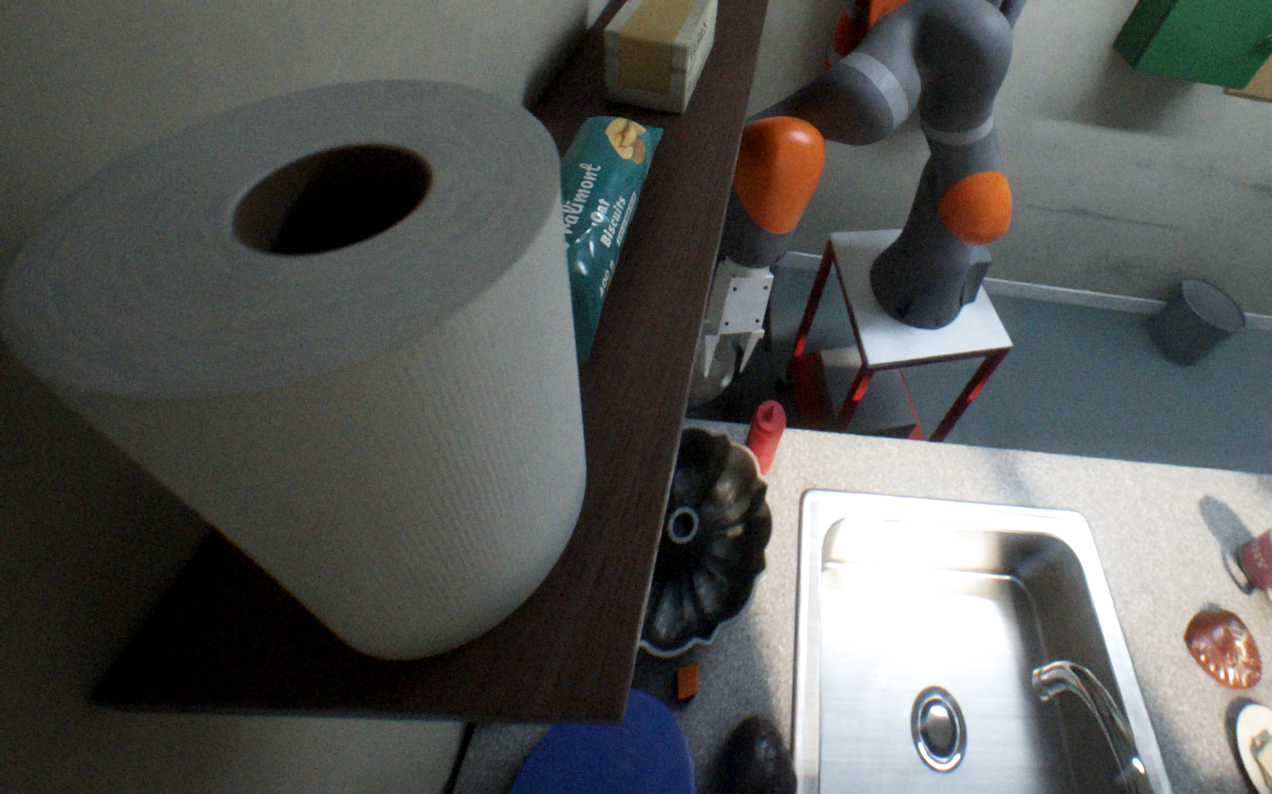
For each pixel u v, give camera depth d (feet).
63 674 0.667
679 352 1.200
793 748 2.279
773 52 5.770
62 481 0.630
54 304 0.387
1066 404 6.935
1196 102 6.152
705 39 1.989
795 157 2.312
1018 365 7.240
